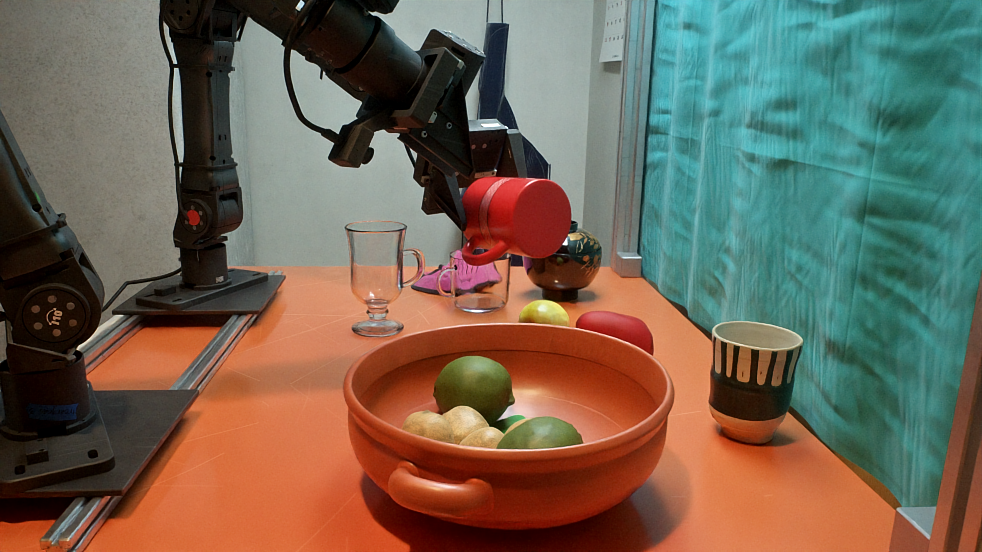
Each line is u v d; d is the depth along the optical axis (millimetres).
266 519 562
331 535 544
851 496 611
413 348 686
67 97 1431
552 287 1124
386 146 2156
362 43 635
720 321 981
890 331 618
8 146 557
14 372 576
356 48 635
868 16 641
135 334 962
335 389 803
